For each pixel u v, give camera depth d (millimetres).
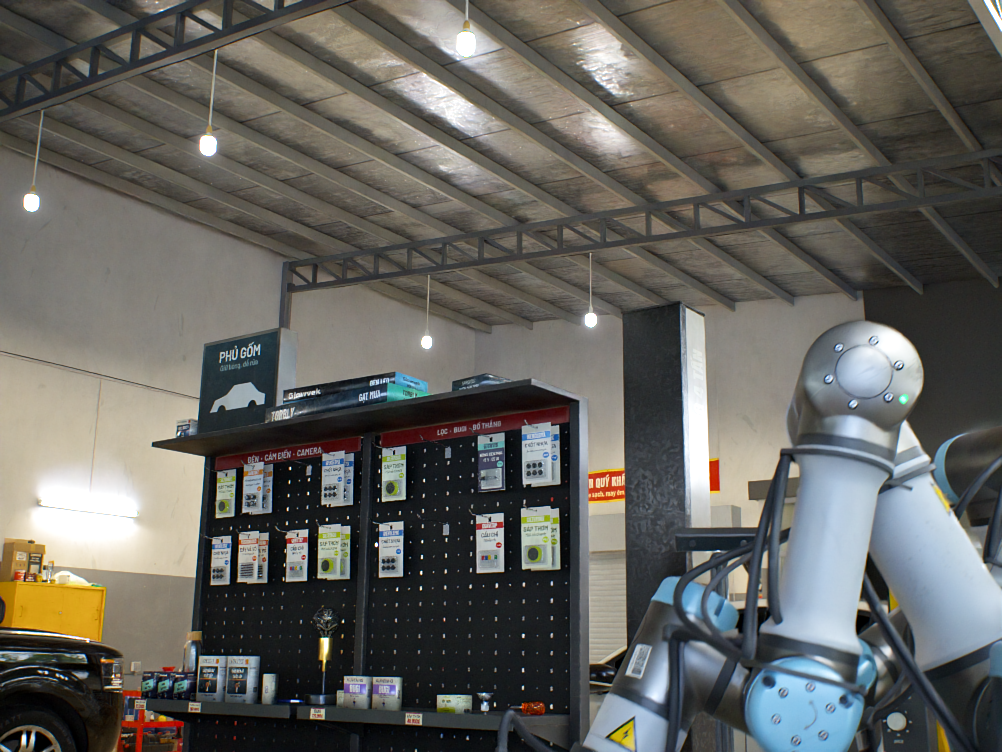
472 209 12591
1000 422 13349
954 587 759
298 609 3956
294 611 3966
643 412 5516
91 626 11823
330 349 15880
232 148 11786
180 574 13338
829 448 708
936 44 8464
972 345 13744
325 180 12481
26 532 11855
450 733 3451
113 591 12589
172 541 13311
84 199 12976
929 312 14140
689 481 5341
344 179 12211
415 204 12997
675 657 781
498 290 15813
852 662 686
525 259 12812
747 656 691
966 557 768
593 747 784
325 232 14337
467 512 3586
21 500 11859
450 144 10934
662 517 5335
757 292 15270
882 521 783
